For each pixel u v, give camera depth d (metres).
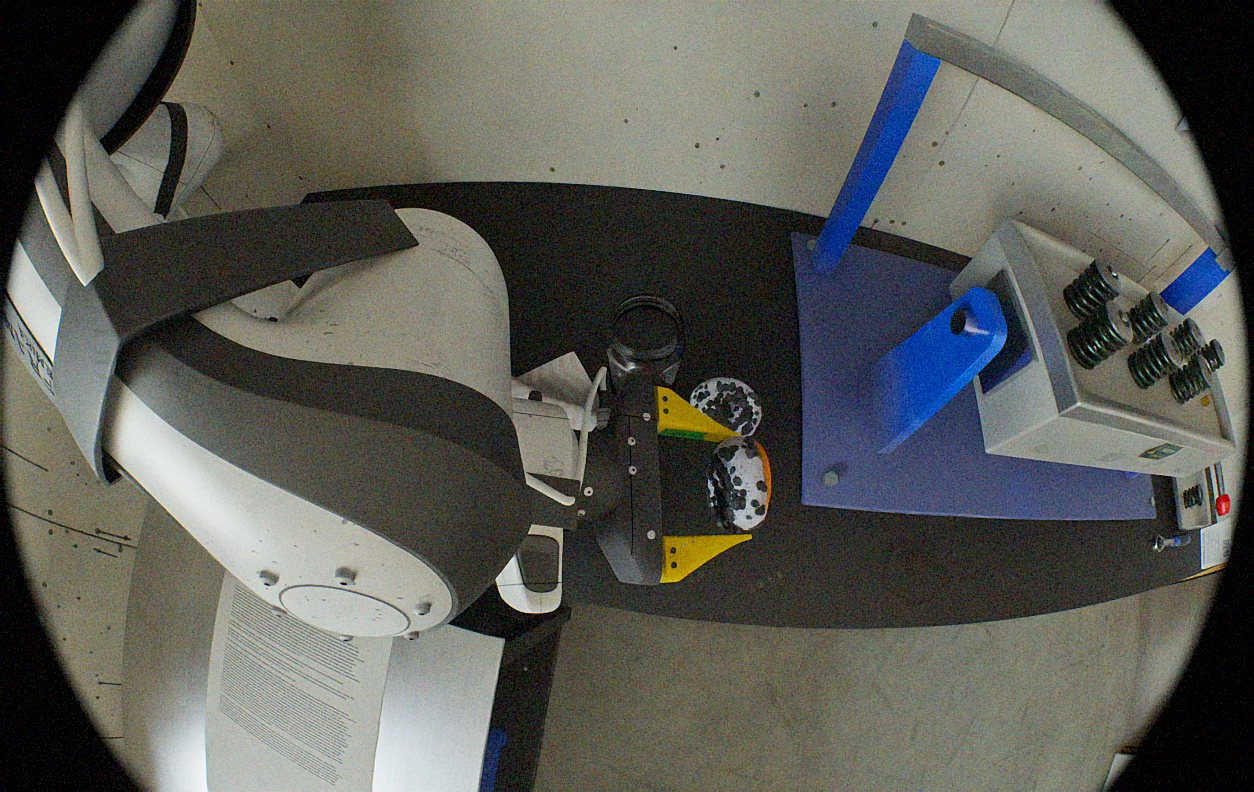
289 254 0.079
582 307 0.547
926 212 0.559
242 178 0.538
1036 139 0.364
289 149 0.601
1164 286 0.423
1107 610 0.995
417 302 0.112
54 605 0.189
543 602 0.202
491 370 0.125
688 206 0.631
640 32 0.413
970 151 0.433
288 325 0.078
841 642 1.122
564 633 1.168
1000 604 0.363
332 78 0.471
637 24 0.403
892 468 0.437
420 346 0.100
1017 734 0.861
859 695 1.039
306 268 0.083
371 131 0.578
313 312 0.095
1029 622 1.057
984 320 0.277
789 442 0.465
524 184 0.664
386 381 0.083
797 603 0.389
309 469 0.066
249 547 0.065
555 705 1.070
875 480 0.432
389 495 0.075
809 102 0.457
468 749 0.326
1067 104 0.215
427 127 0.574
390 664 0.361
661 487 0.447
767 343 0.521
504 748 0.841
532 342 0.526
